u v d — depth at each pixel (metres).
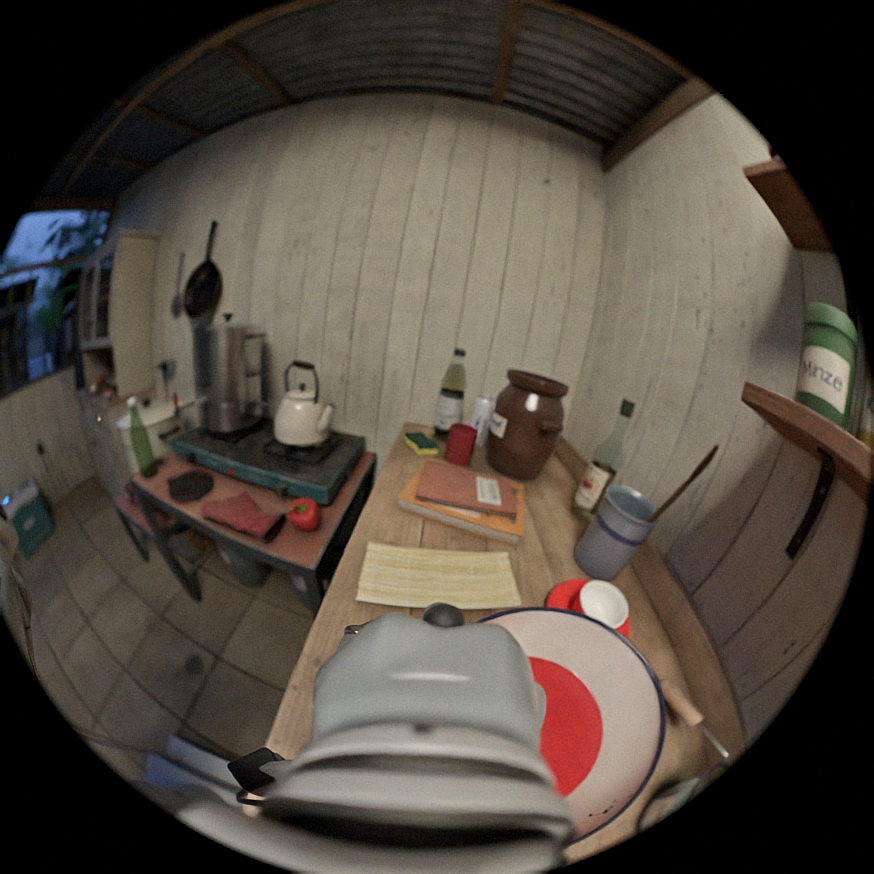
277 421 0.718
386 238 0.730
